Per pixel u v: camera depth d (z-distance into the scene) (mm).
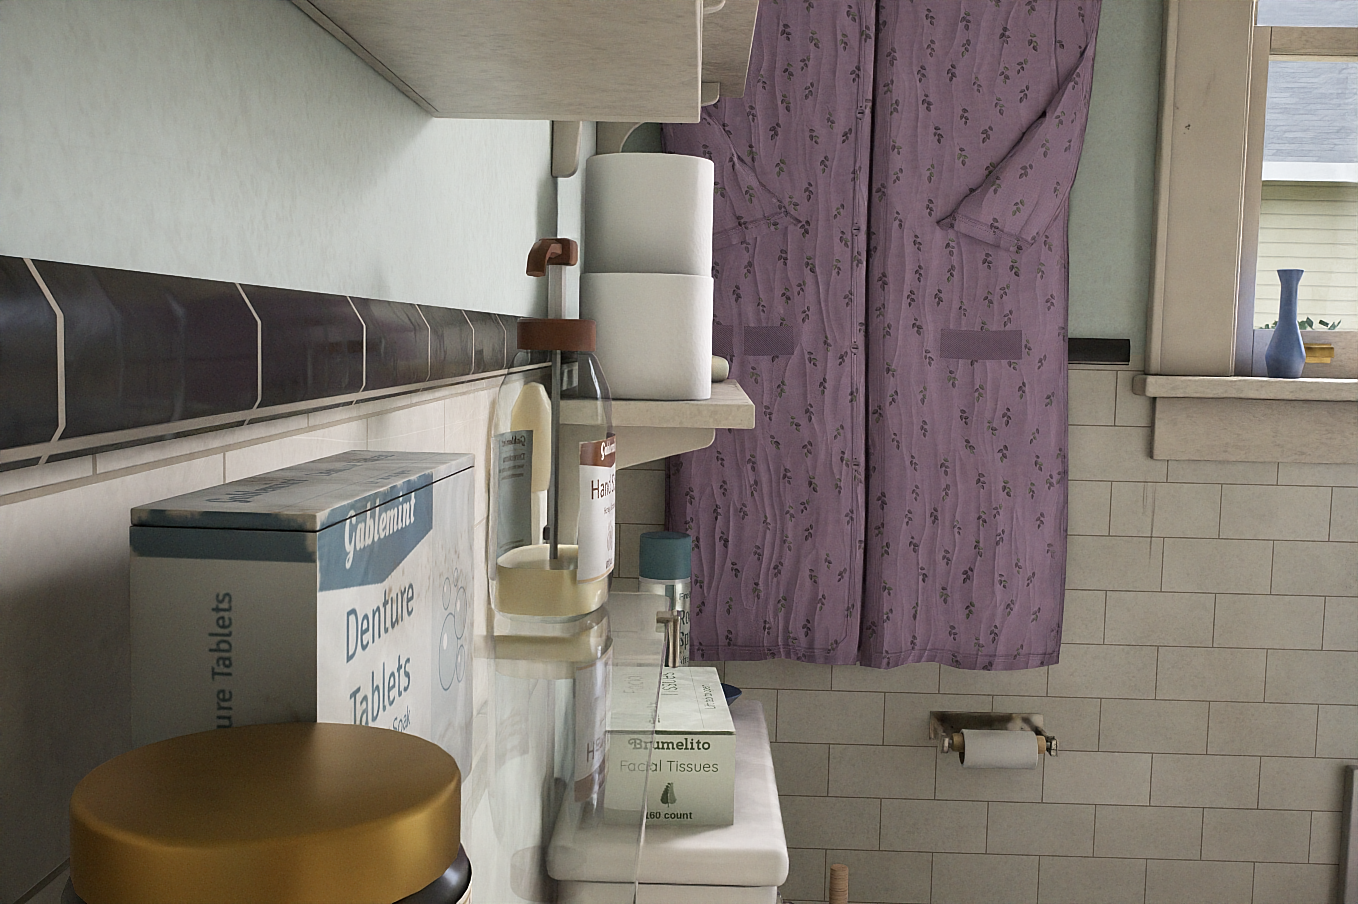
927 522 1854
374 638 287
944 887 1958
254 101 381
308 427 441
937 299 1827
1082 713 1932
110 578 295
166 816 193
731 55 1383
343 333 429
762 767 1356
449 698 357
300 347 384
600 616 1791
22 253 254
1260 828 1940
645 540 1454
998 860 1953
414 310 553
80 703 282
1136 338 1887
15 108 250
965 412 1838
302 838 187
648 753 1184
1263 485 1900
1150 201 1871
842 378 1840
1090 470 1903
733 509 1862
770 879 1135
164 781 208
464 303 722
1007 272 1819
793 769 1949
